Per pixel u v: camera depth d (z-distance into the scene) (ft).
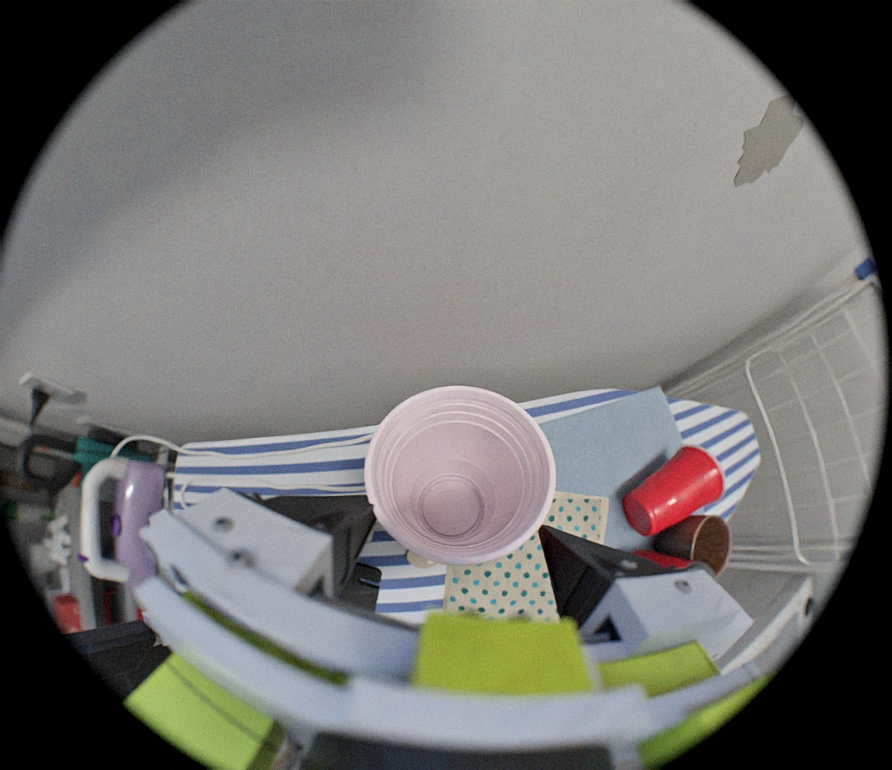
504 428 0.484
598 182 0.352
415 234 0.451
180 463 1.005
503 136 0.285
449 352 0.926
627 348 1.145
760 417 1.140
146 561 0.711
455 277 0.578
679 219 0.408
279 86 0.170
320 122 0.232
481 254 0.520
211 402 1.001
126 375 0.623
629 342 1.075
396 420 0.450
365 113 0.235
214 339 0.602
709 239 0.452
